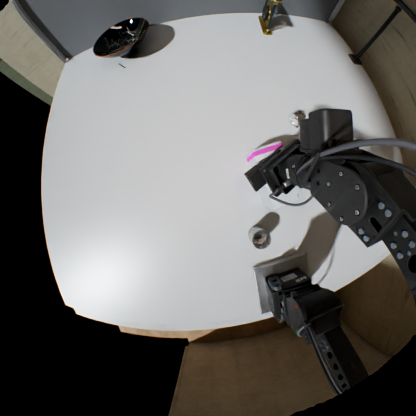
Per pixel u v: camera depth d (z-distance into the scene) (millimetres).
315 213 372
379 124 431
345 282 324
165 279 338
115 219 369
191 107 434
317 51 497
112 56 404
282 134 417
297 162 224
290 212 374
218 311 318
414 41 196
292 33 517
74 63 501
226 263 348
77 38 435
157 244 358
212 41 496
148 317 308
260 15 543
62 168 398
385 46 359
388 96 447
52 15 257
